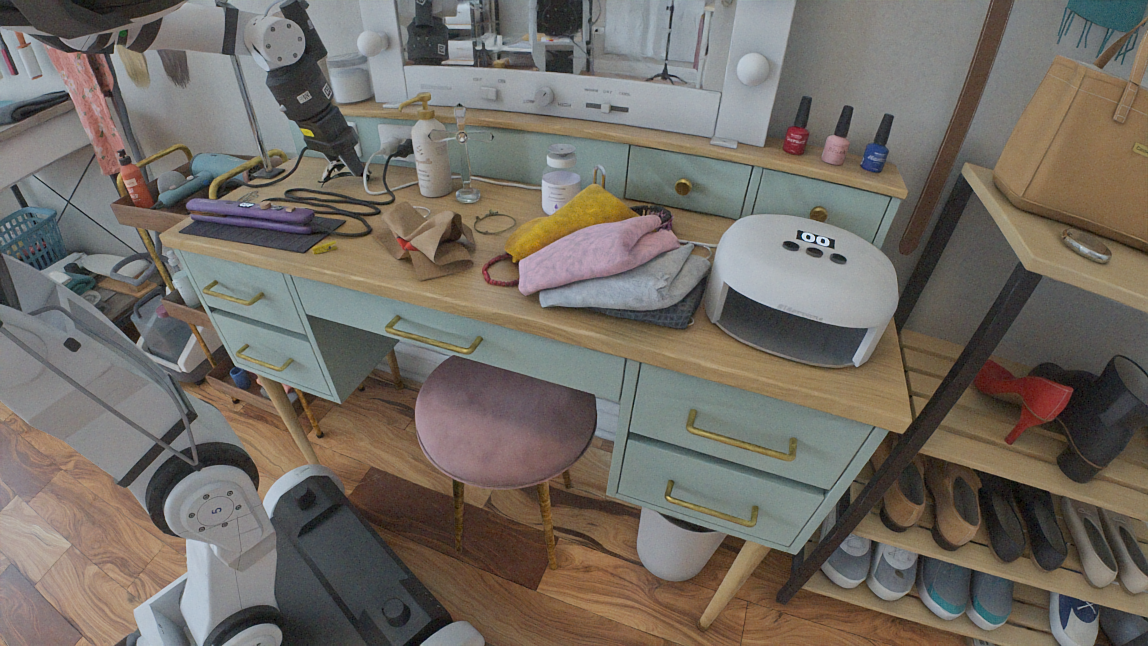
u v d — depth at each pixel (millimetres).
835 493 593
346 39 934
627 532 1224
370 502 1288
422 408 912
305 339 838
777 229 546
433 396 920
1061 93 447
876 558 990
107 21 97
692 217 770
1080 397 601
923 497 799
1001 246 722
